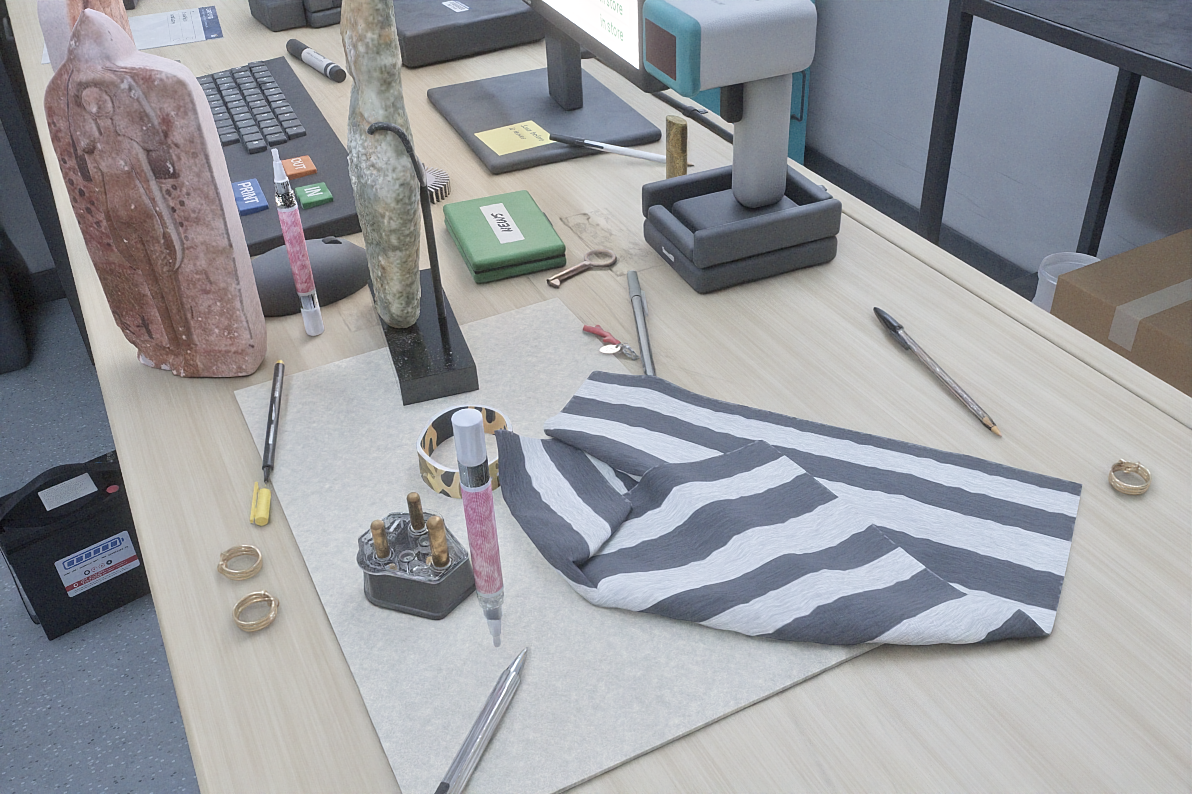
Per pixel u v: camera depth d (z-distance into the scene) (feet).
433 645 1.788
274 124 3.494
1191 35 4.976
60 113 2.141
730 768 1.589
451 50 4.084
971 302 2.588
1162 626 1.769
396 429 2.264
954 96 5.986
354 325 2.621
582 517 1.989
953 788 1.547
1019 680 1.694
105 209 2.232
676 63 2.396
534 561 1.935
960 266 2.727
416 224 2.214
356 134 2.157
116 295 2.383
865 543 1.940
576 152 3.334
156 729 5.429
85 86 2.072
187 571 1.966
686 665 1.733
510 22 4.146
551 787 1.564
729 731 1.641
